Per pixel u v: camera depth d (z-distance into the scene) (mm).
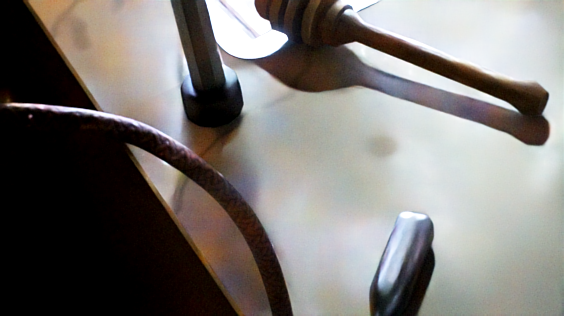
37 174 342
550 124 496
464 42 528
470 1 543
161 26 552
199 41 493
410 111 507
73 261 364
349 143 500
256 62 533
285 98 518
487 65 518
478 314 445
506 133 495
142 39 549
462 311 446
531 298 447
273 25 529
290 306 300
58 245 358
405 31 535
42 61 305
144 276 303
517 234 465
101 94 530
